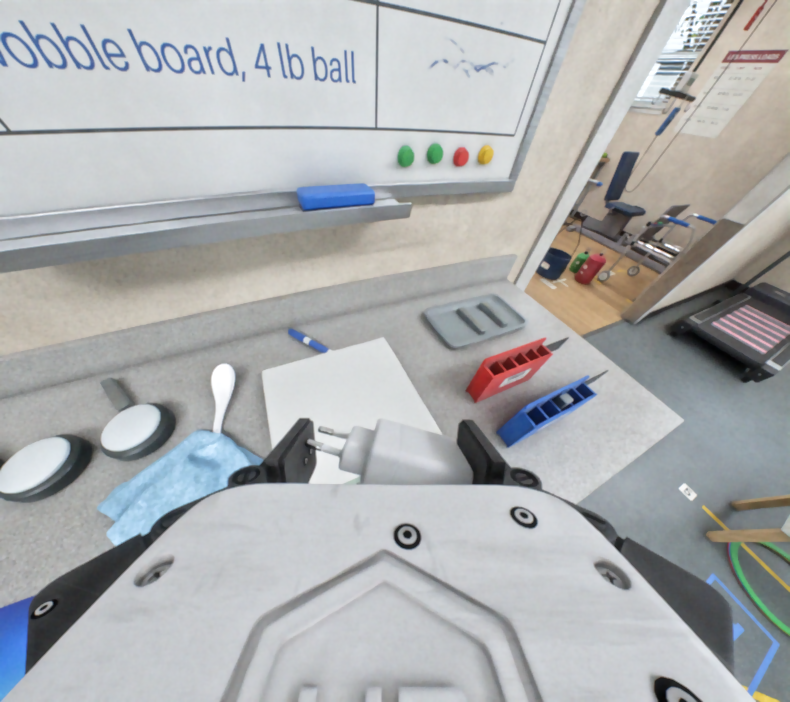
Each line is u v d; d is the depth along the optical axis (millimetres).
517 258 746
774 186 1278
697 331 1877
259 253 431
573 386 375
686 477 1238
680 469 1266
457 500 53
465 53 316
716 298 2565
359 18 258
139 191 290
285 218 322
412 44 290
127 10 199
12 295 324
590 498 1151
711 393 1639
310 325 568
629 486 1196
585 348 575
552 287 2435
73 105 224
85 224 287
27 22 184
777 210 1482
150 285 393
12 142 223
